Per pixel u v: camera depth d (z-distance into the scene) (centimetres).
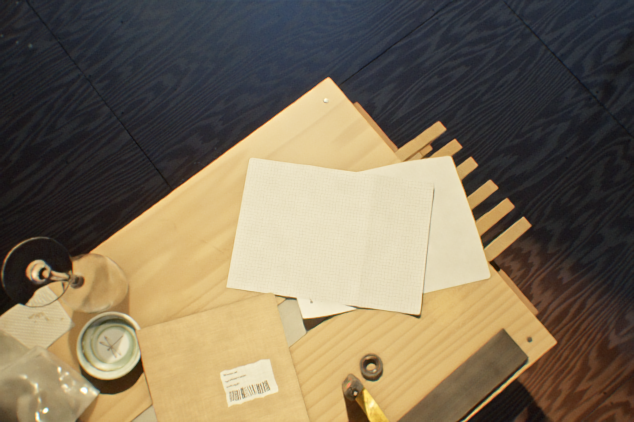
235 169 89.4
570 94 177.8
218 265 86.4
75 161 172.5
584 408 159.4
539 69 179.4
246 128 174.9
